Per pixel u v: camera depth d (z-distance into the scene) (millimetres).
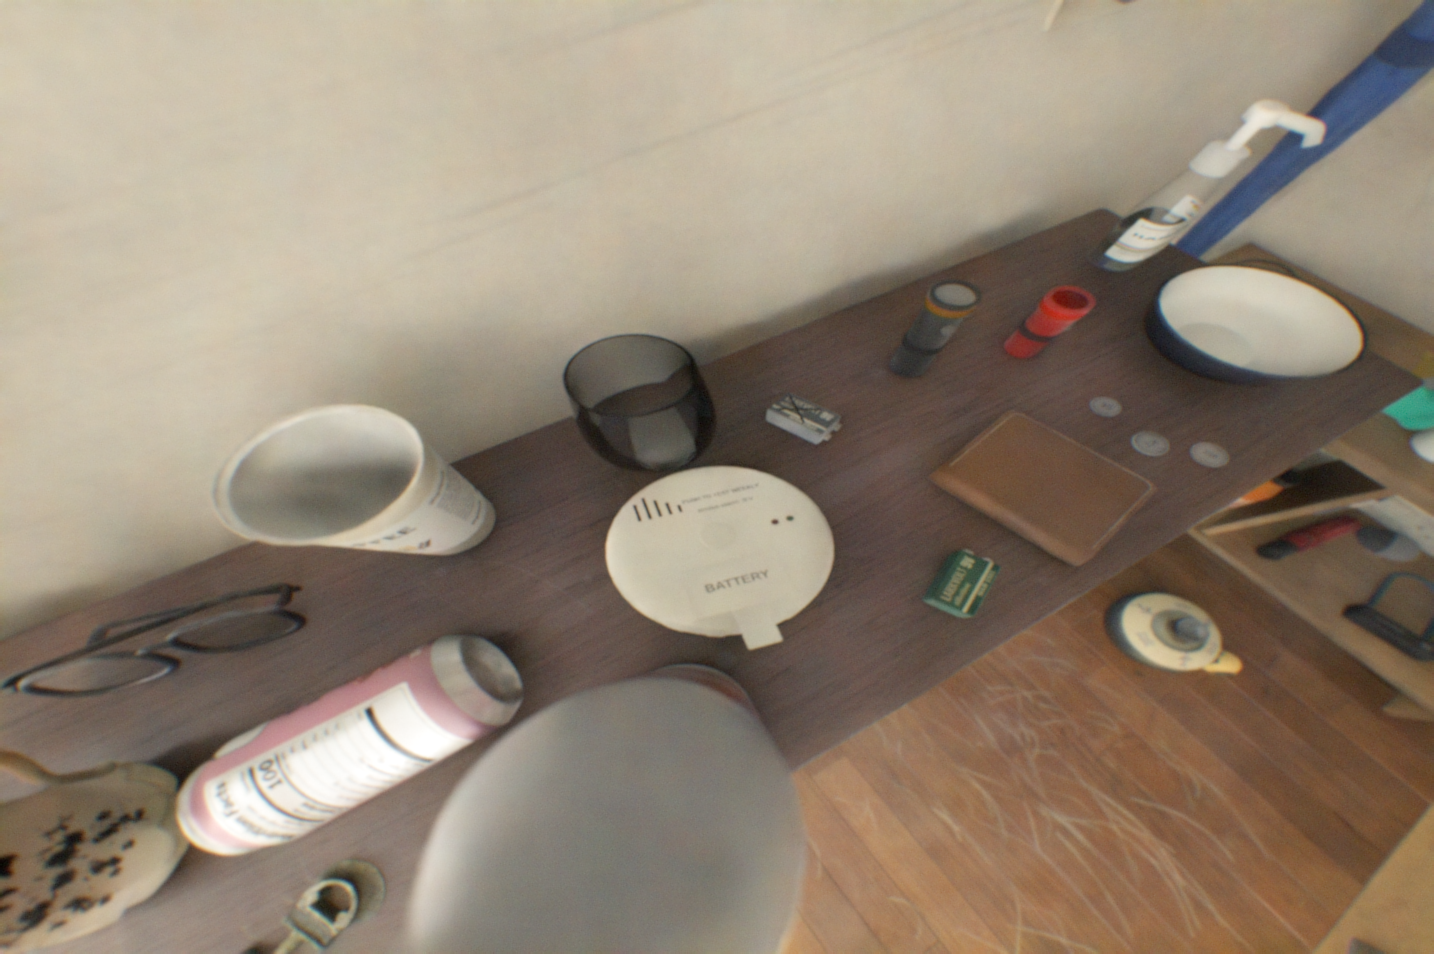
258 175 182
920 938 813
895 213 387
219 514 204
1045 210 502
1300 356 362
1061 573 303
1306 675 1002
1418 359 808
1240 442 347
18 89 140
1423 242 807
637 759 93
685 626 257
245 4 145
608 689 128
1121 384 370
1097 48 329
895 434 349
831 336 390
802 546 273
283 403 276
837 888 842
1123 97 392
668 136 243
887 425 352
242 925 226
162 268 193
